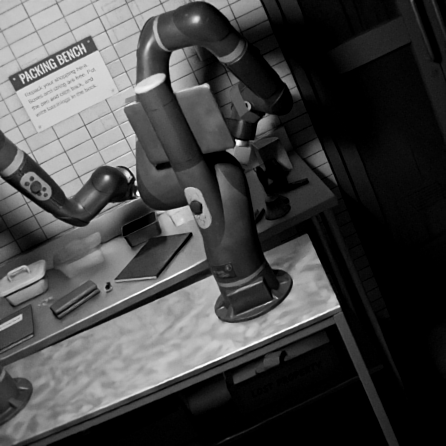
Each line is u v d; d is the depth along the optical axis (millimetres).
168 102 1907
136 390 2005
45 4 2654
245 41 2237
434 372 2966
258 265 2068
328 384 2803
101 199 2392
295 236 3091
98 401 2032
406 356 3114
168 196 2113
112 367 2146
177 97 1929
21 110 2761
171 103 1912
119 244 2867
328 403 3076
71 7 2672
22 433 2048
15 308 2774
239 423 2824
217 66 2822
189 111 1934
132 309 2535
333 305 1963
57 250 2920
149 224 2767
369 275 3202
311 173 2700
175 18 2148
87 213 2390
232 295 2068
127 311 2535
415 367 3037
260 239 2497
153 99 1895
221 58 2230
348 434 2883
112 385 2070
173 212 2908
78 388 2126
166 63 2246
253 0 2764
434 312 3272
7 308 2803
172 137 1934
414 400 2886
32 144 2808
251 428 2778
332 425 2960
